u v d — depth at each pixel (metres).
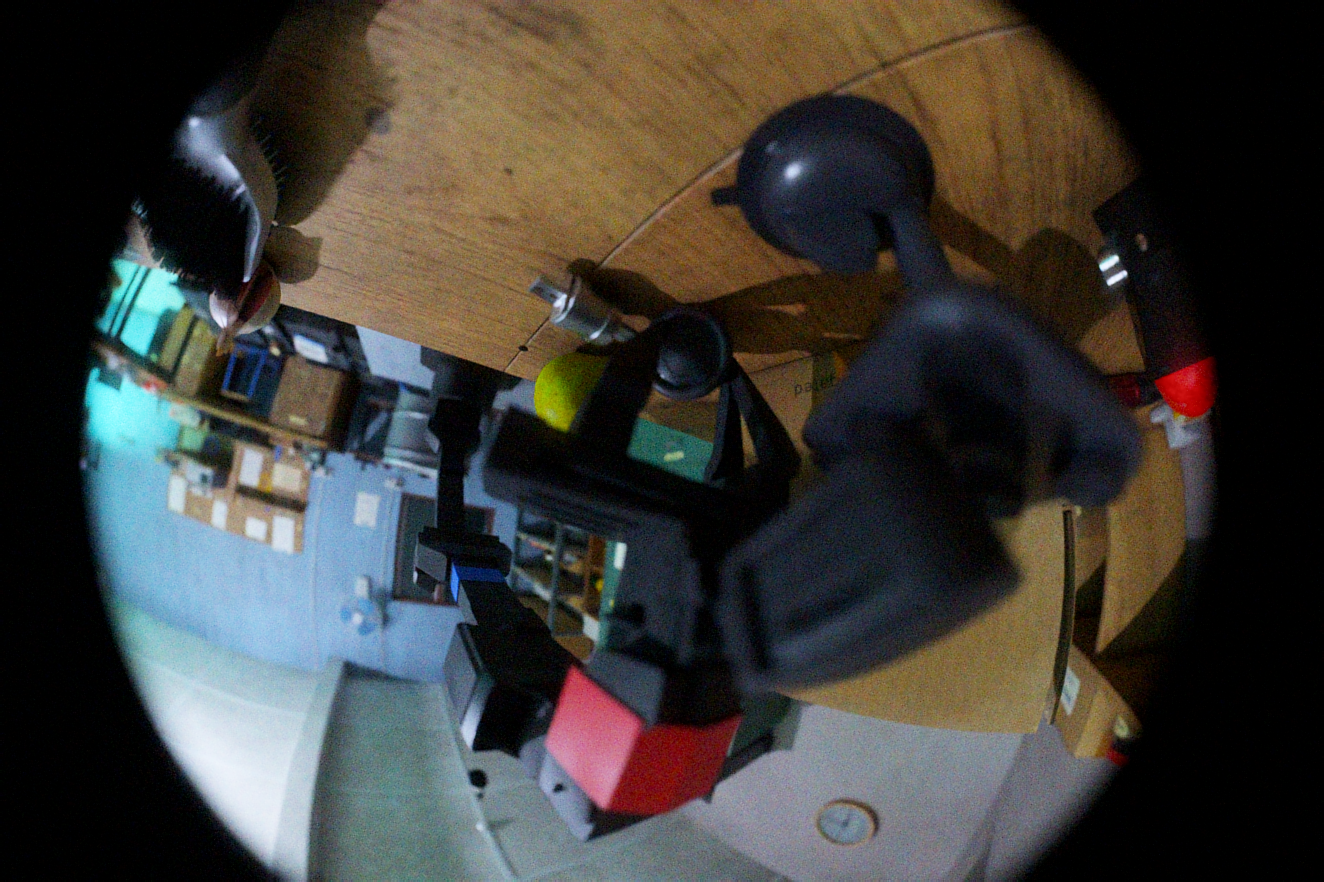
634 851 0.989
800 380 0.209
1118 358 0.073
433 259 0.139
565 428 0.218
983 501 0.062
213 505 1.232
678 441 1.626
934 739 0.664
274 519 1.728
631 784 0.061
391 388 2.706
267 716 0.769
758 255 0.131
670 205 0.111
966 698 0.077
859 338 0.177
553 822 1.152
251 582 1.423
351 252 0.120
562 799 0.068
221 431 1.112
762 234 0.117
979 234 0.077
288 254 0.103
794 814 0.911
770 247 0.125
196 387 0.902
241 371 1.538
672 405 0.336
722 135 0.077
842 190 0.073
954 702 0.081
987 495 0.060
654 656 0.091
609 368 0.112
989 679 0.073
